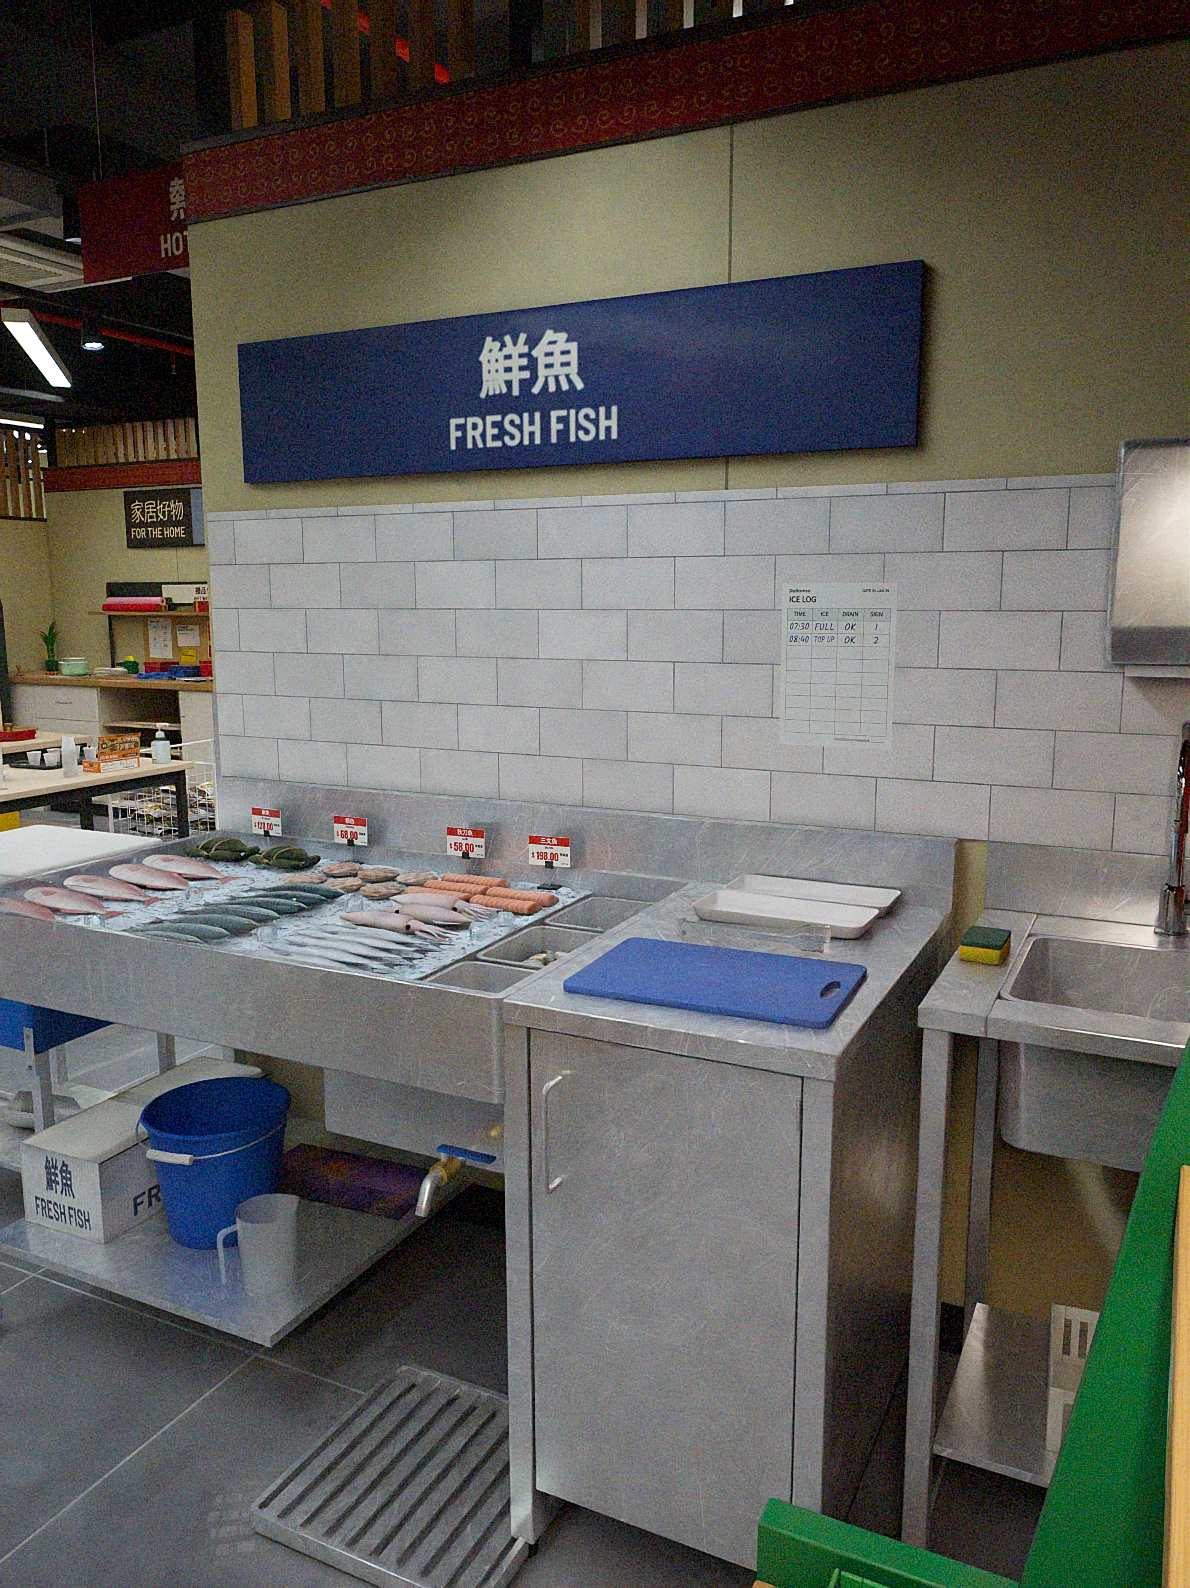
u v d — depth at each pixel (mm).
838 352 2073
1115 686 1969
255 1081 2477
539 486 2393
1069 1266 2154
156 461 7983
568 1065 1627
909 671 2115
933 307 2015
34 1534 1845
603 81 2210
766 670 2232
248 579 2752
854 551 2126
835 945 1890
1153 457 1779
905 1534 1744
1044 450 1971
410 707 2603
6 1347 2302
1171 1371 542
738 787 2291
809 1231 1501
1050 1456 1702
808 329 2090
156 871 2463
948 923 2085
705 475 2236
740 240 2142
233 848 2663
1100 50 1846
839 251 2069
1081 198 1893
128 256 3248
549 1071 1642
